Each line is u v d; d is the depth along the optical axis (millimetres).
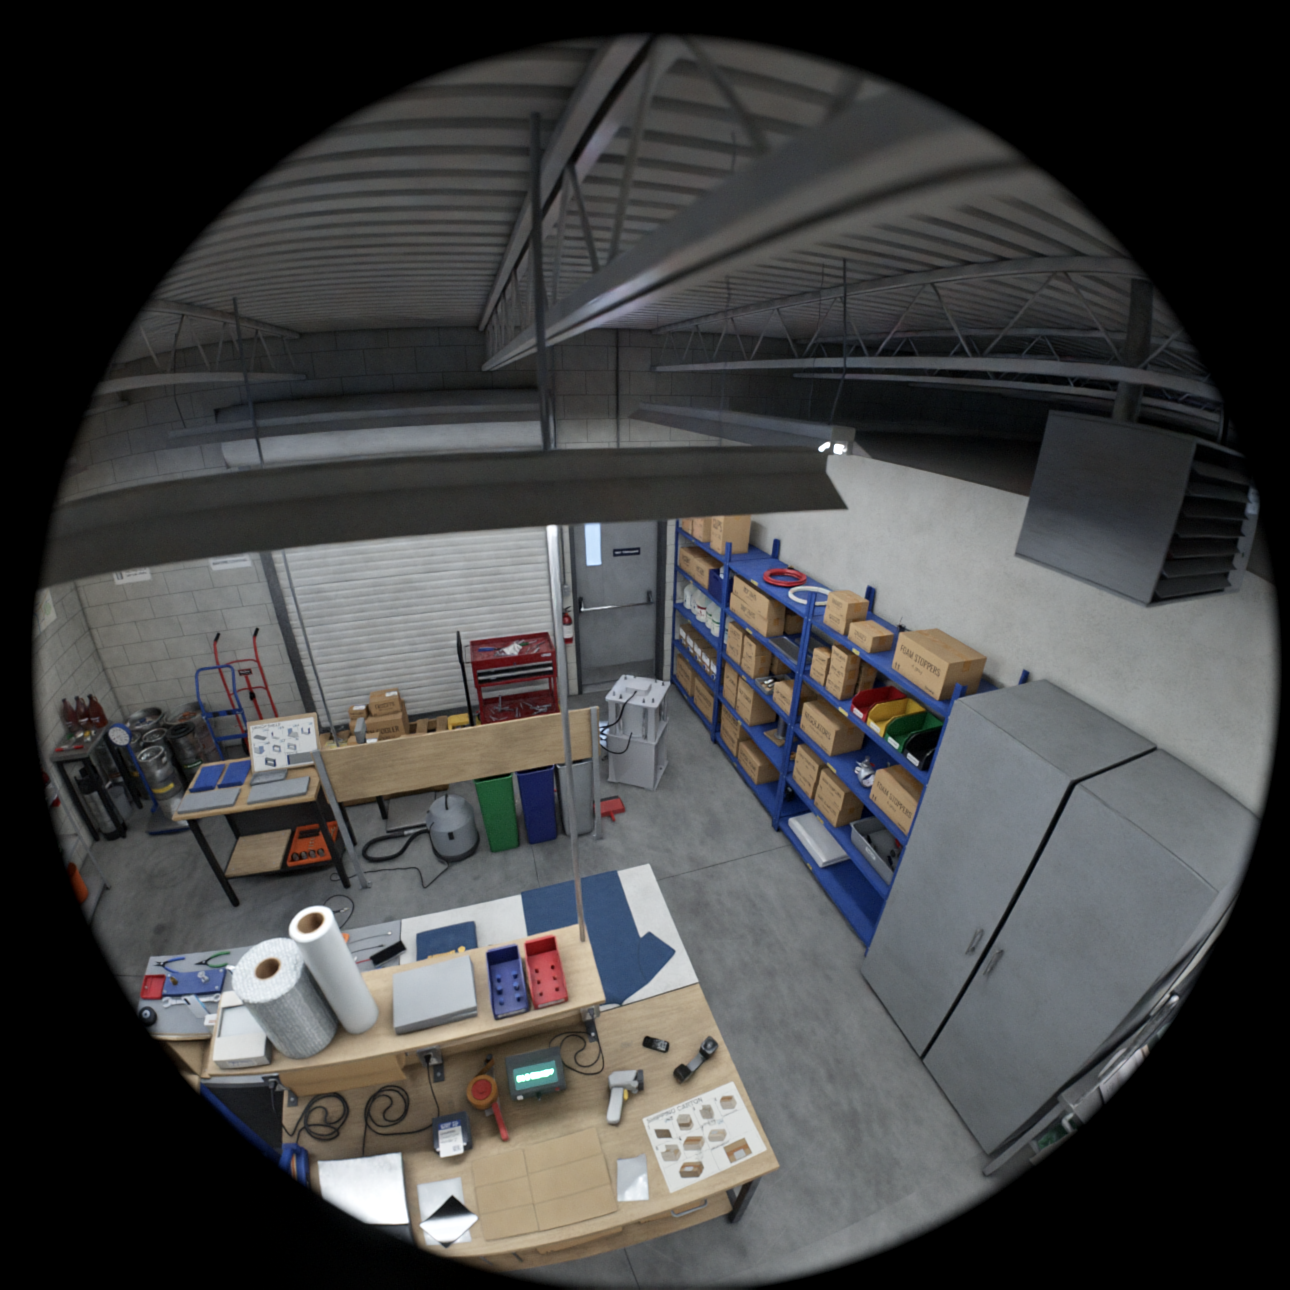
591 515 990
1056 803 1827
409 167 987
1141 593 1142
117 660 4319
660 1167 1617
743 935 3437
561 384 4631
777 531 4554
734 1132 1718
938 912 2465
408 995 1511
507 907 2559
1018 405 6266
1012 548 2503
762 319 3708
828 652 3441
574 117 753
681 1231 2014
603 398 4795
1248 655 1555
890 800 2969
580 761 4414
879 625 3086
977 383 3300
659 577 5825
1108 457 1164
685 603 5748
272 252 1518
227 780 3258
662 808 4479
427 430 4109
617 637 6094
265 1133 1964
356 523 882
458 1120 1660
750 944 3378
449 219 1397
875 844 3398
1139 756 1912
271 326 3168
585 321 1040
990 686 2680
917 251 1618
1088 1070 1969
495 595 5231
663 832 4240
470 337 4239
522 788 3813
